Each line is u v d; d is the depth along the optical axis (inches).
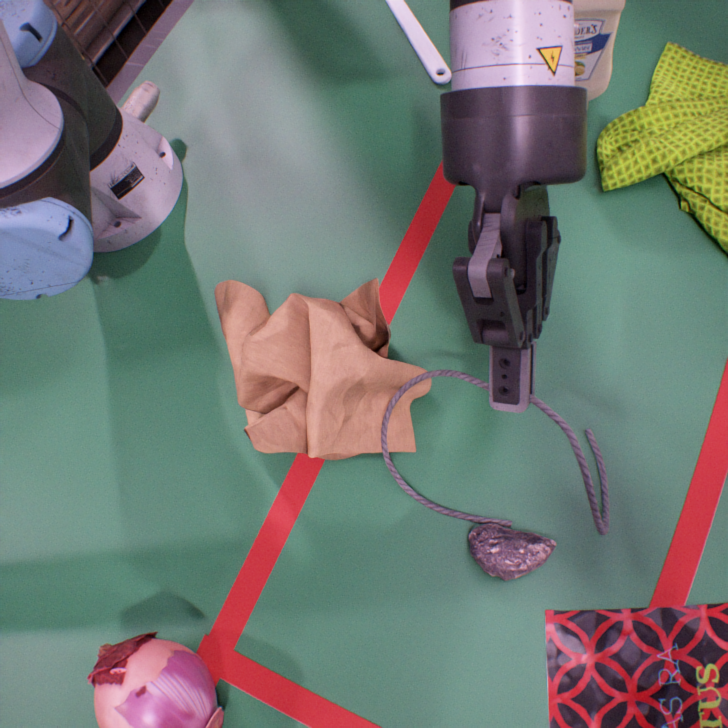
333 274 20.66
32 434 20.61
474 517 16.93
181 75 25.59
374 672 16.09
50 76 16.57
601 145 20.09
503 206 12.25
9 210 14.13
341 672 16.23
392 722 15.54
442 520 17.22
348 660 16.31
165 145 23.02
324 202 21.77
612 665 15.03
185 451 19.36
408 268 20.22
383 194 21.44
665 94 20.02
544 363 18.28
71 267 16.08
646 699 14.57
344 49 24.37
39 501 19.66
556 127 11.85
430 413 18.38
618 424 17.25
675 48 21.05
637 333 18.08
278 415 16.63
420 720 15.44
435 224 20.63
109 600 18.06
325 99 23.54
